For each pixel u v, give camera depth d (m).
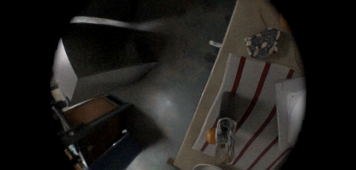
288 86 0.193
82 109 1.429
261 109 0.237
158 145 1.809
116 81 1.027
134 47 1.092
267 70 0.209
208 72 1.121
